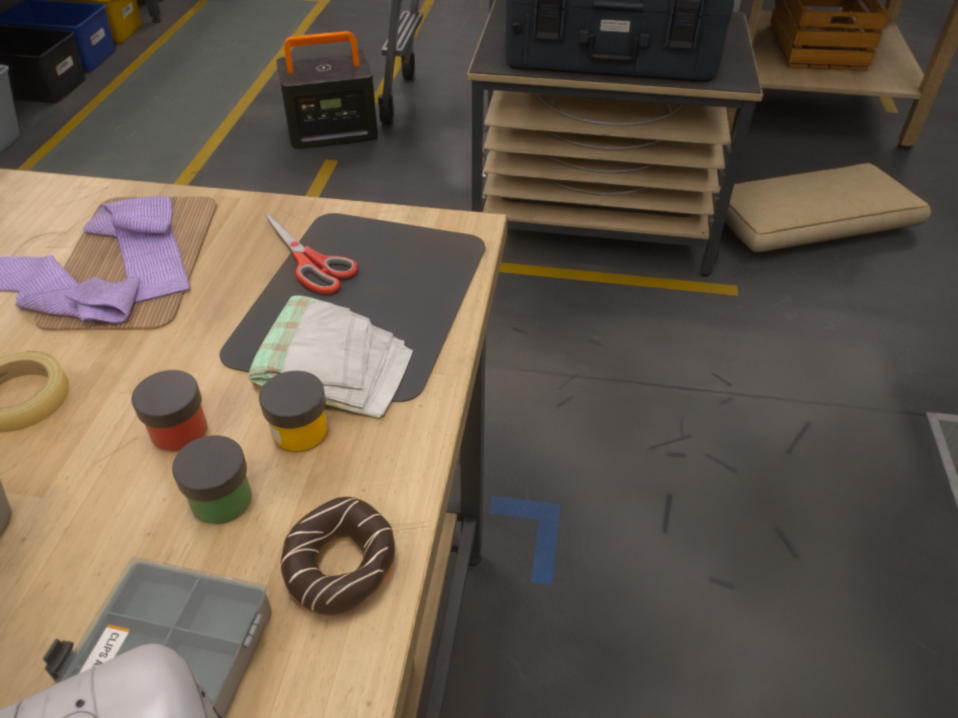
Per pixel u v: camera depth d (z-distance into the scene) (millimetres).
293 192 2800
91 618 720
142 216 1150
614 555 1758
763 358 2206
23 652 697
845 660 1588
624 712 1514
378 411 889
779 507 1850
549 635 1624
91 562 761
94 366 951
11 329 998
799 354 2218
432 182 2849
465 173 2893
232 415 896
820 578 1719
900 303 2376
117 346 976
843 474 1919
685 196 2395
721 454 1962
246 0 4074
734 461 1947
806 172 2903
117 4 3610
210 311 1023
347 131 3022
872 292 2413
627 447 1978
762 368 2178
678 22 1958
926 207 2565
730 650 1602
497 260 1108
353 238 1132
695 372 2166
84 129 3112
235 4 4036
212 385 929
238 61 3556
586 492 1880
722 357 2208
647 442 1989
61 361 957
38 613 723
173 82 3406
